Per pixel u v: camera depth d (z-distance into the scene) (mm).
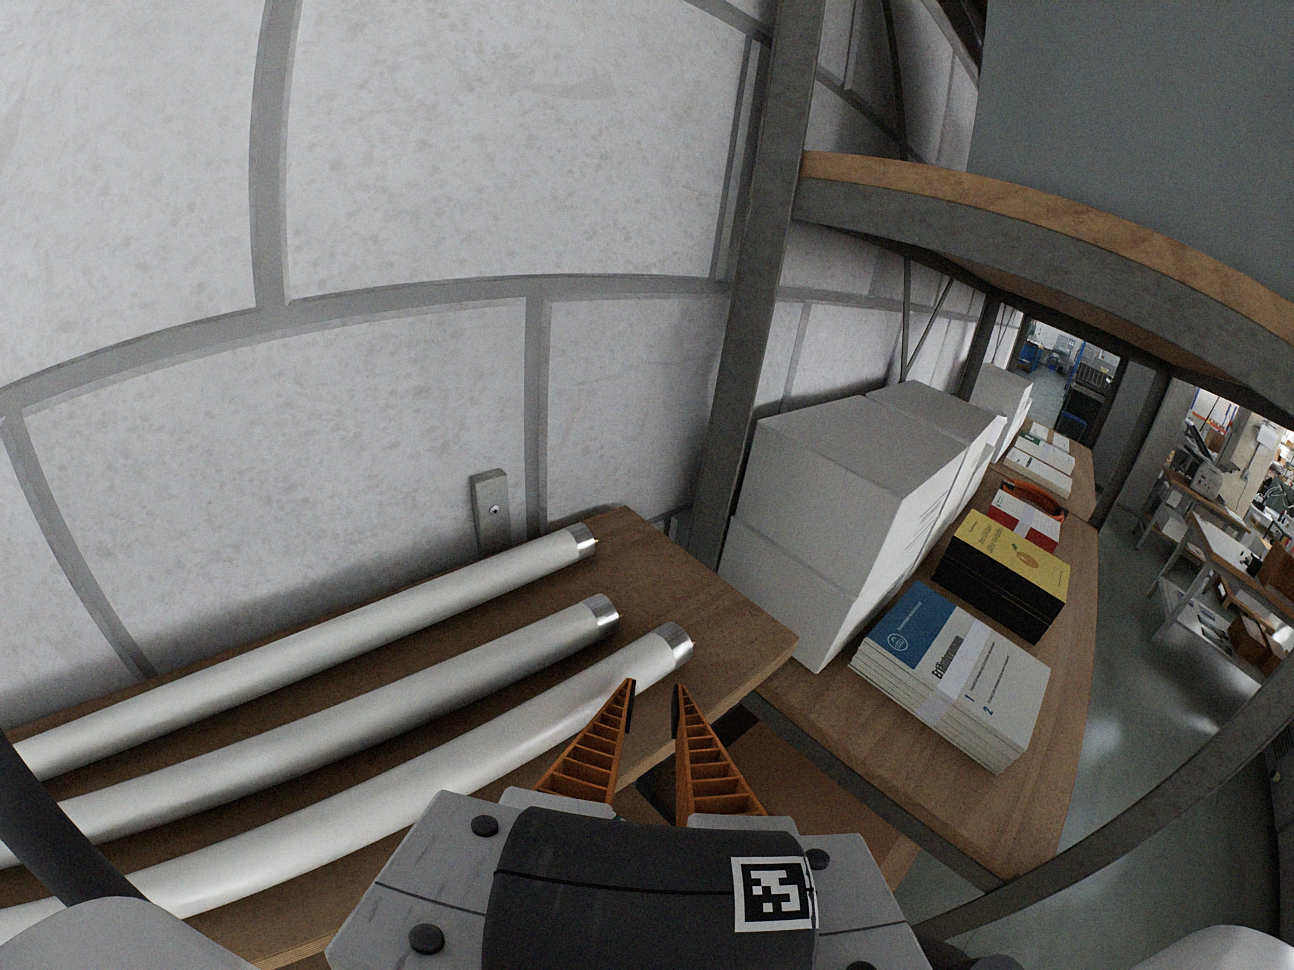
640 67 228
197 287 138
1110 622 2085
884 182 238
